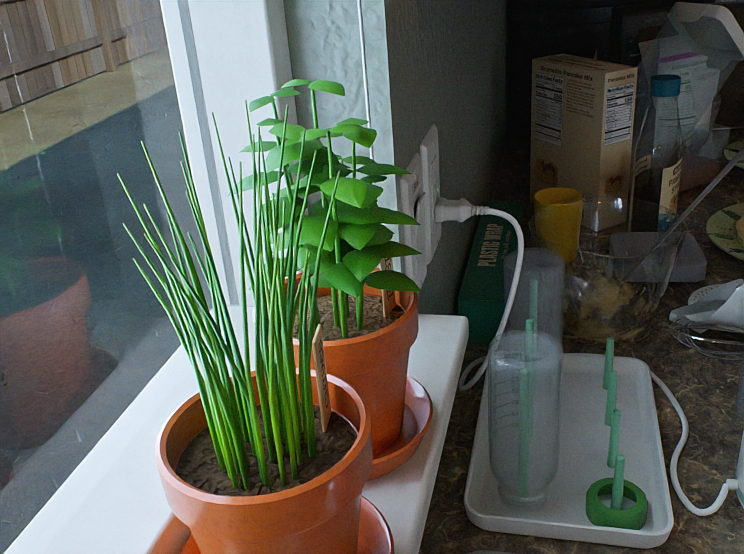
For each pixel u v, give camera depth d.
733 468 0.686
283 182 0.555
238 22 0.510
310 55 0.545
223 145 0.553
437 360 0.581
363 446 0.339
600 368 0.826
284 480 0.343
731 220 1.123
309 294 0.452
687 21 1.206
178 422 0.370
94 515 0.406
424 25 0.665
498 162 1.483
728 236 1.076
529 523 0.620
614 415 0.667
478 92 1.098
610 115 1.103
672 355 0.855
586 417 0.759
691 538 0.618
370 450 0.352
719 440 0.721
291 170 0.418
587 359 0.829
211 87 0.535
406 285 0.439
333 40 0.536
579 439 0.729
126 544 0.385
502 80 1.506
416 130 0.647
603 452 0.710
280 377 0.319
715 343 0.870
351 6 0.523
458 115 0.900
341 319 0.453
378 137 0.560
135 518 0.402
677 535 0.622
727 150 1.337
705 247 1.095
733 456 0.700
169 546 0.399
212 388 0.316
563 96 1.161
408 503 0.446
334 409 0.393
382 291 0.468
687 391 0.793
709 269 1.033
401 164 0.592
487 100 1.229
